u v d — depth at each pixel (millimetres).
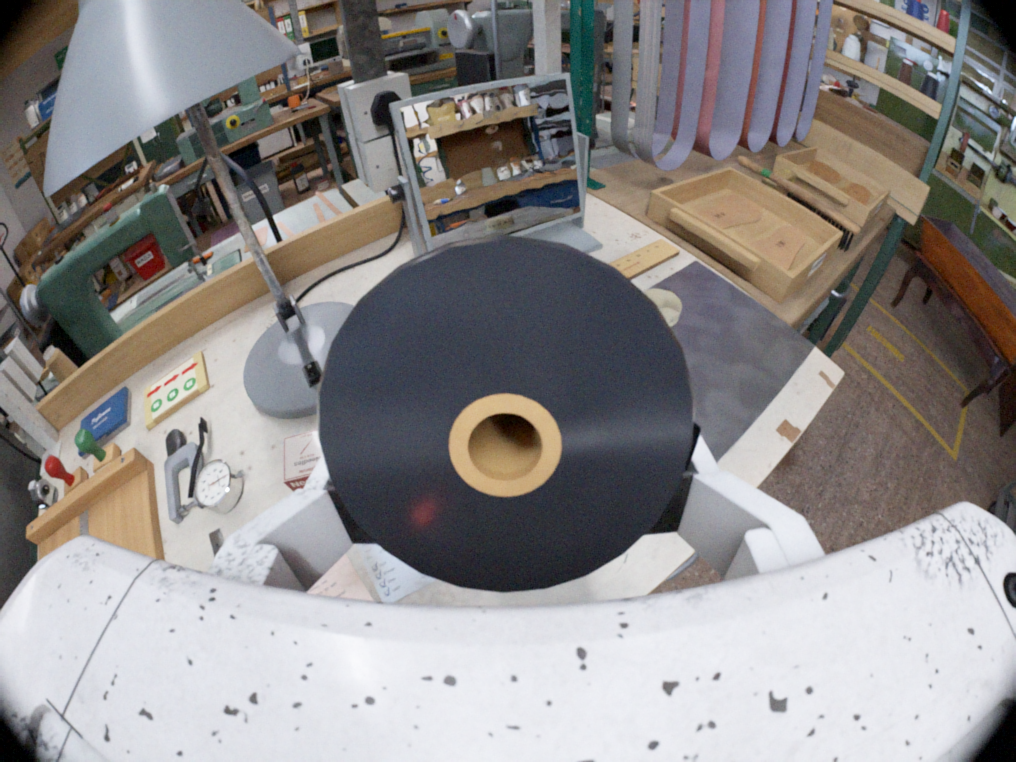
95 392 429
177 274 898
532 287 62
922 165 671
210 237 2209
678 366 64
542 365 64
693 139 633
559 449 67
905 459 1175
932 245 1364
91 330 642
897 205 762
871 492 1124
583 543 72
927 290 1701
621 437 67
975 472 1039
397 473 69
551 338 63
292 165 2240
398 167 566
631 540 72
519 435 86
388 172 582
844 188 756
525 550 72
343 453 68
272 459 373
